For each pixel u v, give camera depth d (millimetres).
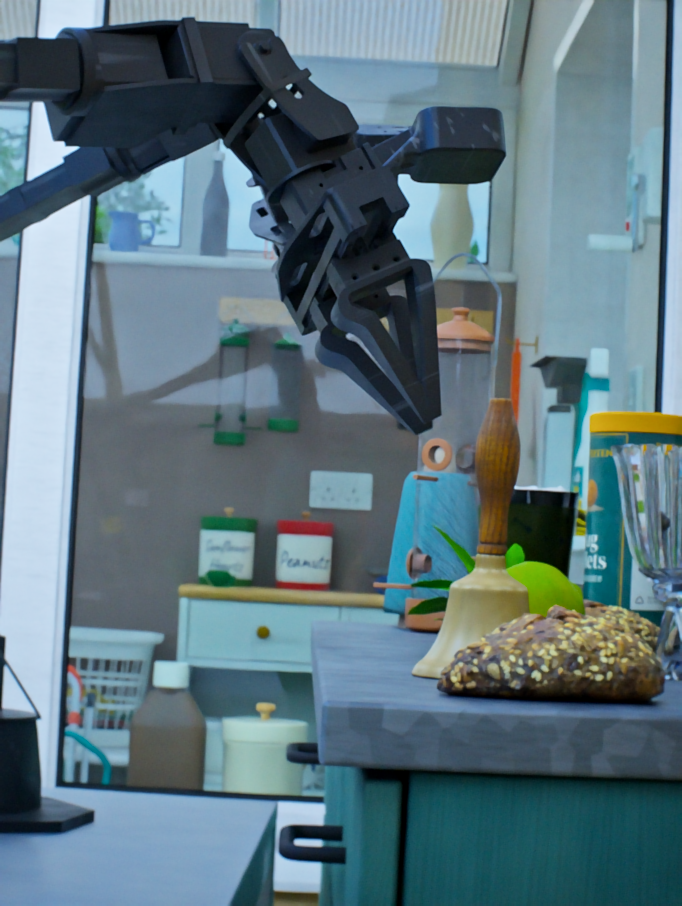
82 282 2640
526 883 988
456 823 991
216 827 1693
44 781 2549
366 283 1112
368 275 1114
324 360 1163
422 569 1993
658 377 2643
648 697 1054
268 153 1163
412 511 2077
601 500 1744
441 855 989
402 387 1114
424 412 1117
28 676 2564
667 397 2632
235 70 1153
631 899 988
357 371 1151
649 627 1411
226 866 1483
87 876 1398
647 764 986
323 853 1223
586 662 1046
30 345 2612
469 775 994
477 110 1174
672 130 2676
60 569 2593
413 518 2073
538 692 1044
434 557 2056
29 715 1666
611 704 1050
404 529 2078
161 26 1148
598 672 1044
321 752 985
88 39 1117
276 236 1654
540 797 993
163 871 1442
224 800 1882
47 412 2603
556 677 1041
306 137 1155
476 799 992
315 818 2549
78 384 2627
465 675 1053
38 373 2608
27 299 2619
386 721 986
